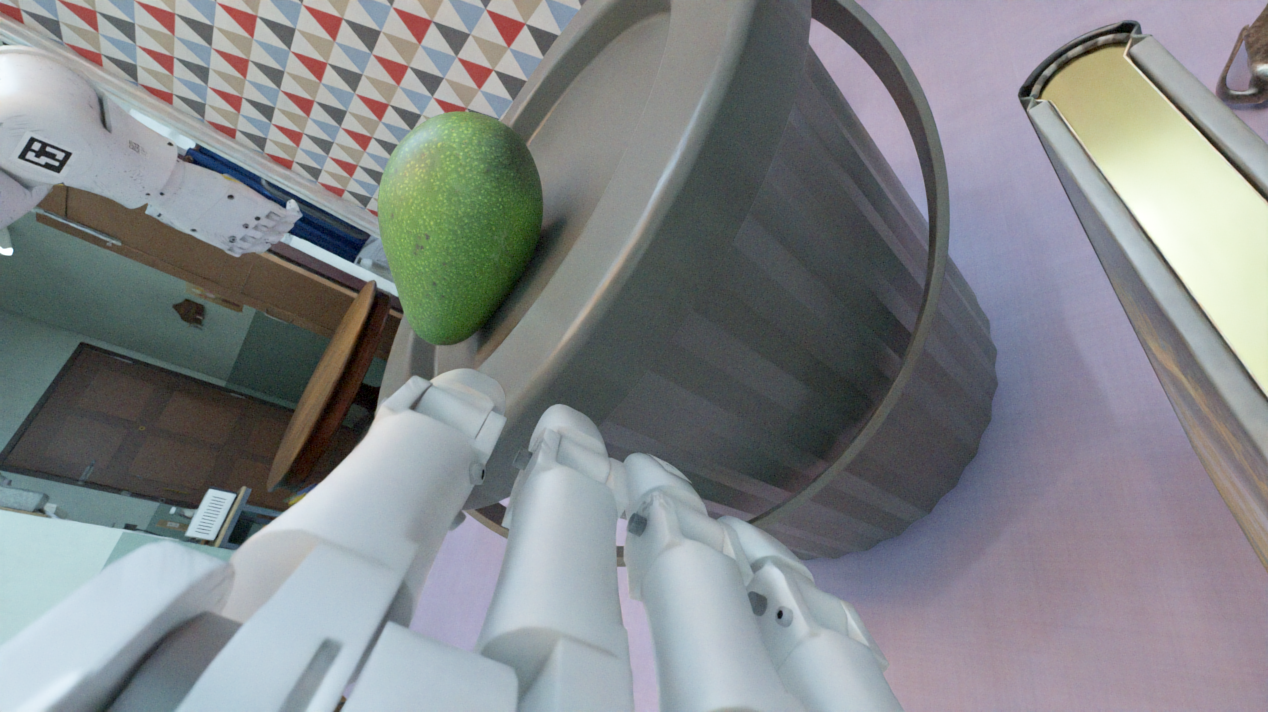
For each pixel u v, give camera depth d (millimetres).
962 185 339
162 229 2457
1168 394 159
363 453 53
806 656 66
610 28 236
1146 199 74
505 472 146
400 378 237
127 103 908
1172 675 191
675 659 55
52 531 2000
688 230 118
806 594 77
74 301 3459
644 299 120
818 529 242
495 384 95
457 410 71
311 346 3603
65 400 3807
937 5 422
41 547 1971
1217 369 61
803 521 232
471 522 695
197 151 4652
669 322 125
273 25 768
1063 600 222
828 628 75
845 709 59
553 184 226
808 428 186
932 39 411
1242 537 192
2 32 814
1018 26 355
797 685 65
